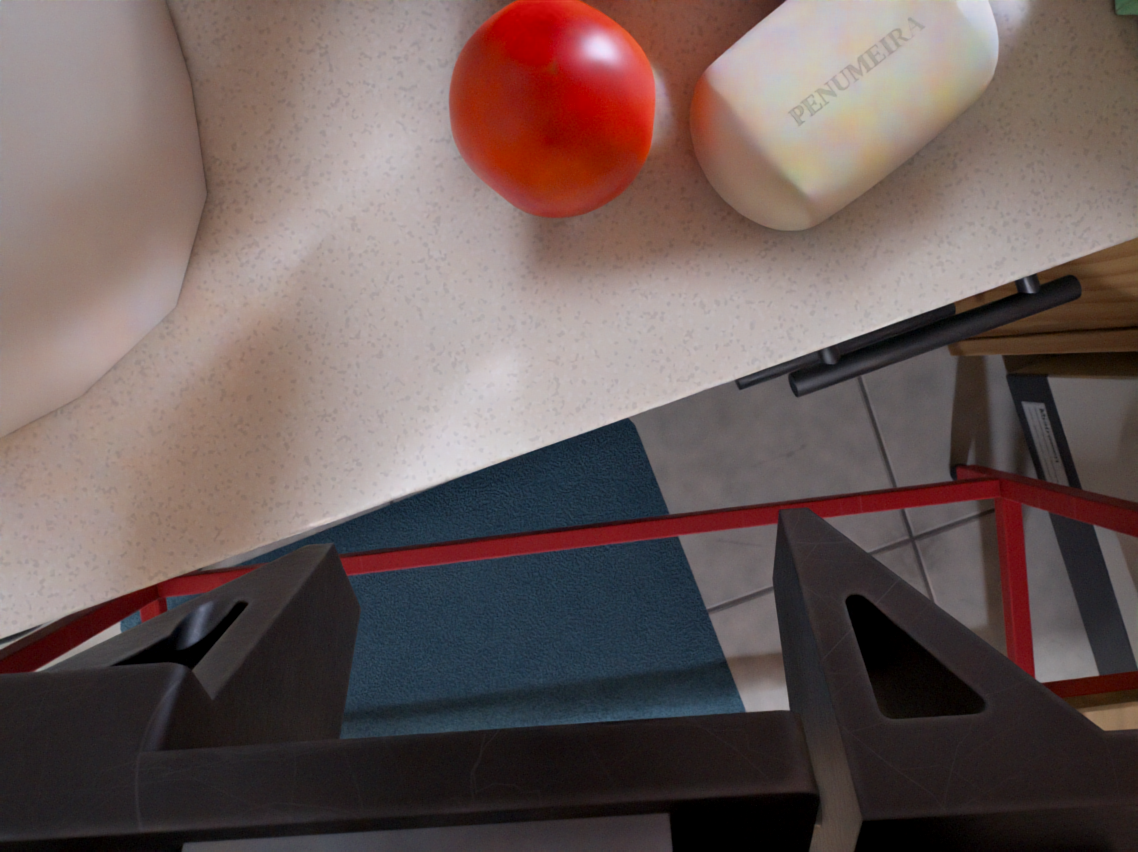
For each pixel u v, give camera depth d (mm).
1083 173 274
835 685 104
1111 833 96
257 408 272
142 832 72
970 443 1141
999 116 272
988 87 271
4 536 273
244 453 273
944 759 96
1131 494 934
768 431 1134
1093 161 274
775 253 273
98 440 272
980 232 274
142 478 273
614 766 73
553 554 1133
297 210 269
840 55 240
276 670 105
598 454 1126
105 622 878
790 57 241
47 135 254
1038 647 1162
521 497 1127
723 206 272
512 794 72
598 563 1135
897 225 273
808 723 118
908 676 113
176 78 259
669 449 1132
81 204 255
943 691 108
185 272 269
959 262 275
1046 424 1056
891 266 274
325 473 274
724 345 275
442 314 272
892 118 240
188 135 261
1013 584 1016
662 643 1144
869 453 1139
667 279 273
